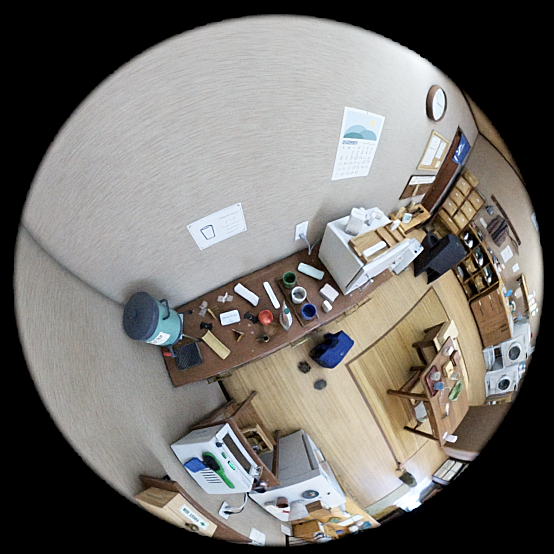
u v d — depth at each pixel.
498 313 0.890
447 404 0.588
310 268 0.959
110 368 0.359
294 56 0.138
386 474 0.710
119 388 0.348
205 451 0.357
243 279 0.986
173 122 0.222
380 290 1.832
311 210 0.787
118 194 0.280
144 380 0.527
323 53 0.123
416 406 1.021
